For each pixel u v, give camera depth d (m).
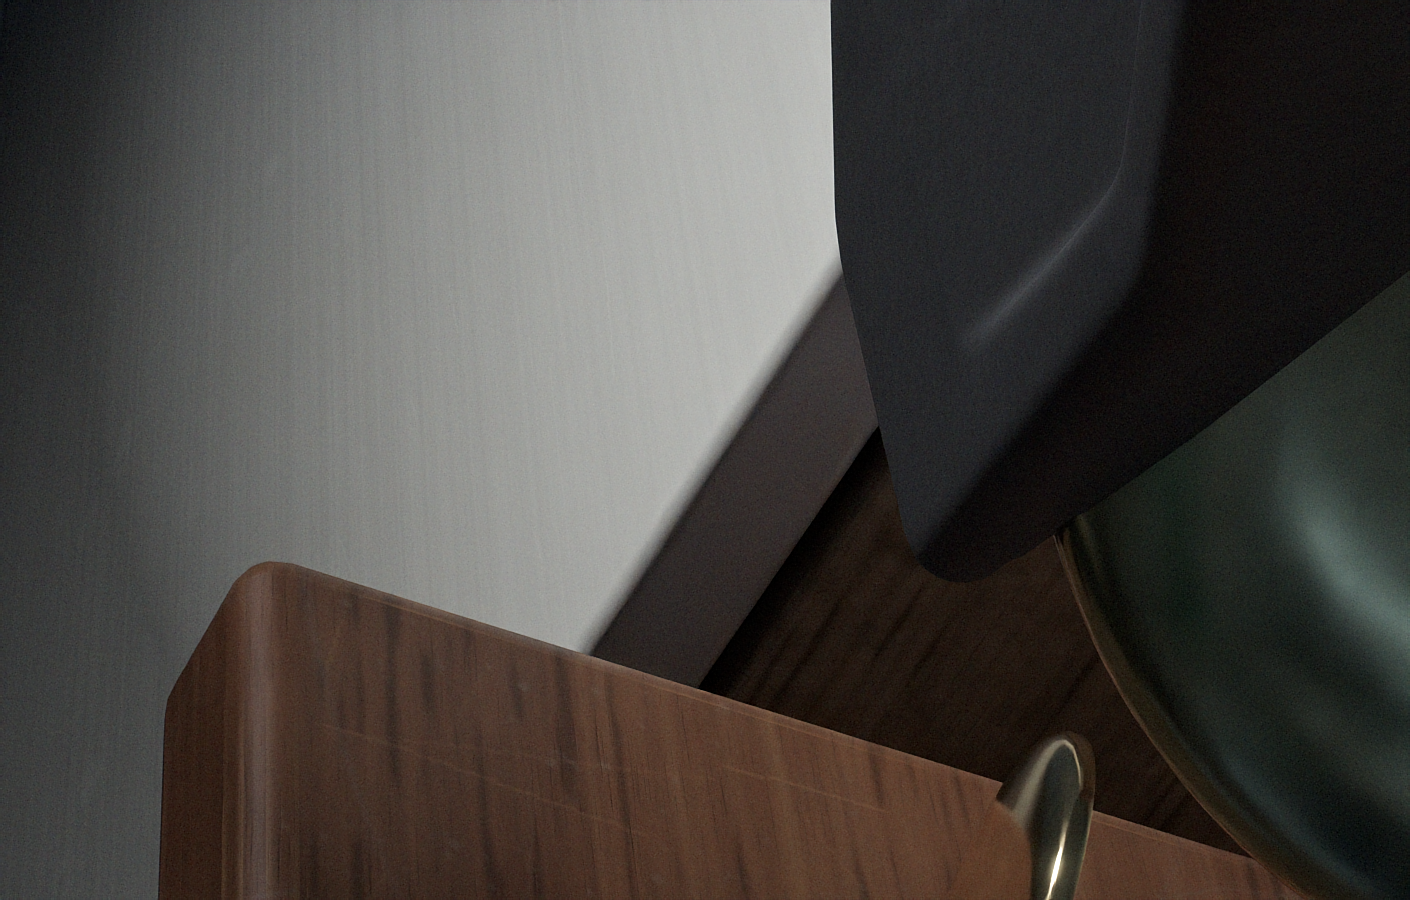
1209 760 0.099
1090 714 0.437
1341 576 0.097
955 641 0.425
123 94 0.787
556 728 0.321
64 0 0.902
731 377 0.404
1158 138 0.067
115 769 0.588
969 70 0.090
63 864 0.597
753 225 0.415
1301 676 0.098
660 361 0.426
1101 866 0.352
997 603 0.422
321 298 0.575
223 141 0.680
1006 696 0.432
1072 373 0.083
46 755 0.635
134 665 0.600
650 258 0.442
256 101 0.667
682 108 0.451
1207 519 0.097
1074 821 0.274
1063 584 0.423
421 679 0.316
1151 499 0.097
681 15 0.464
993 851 0.288
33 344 0.779
